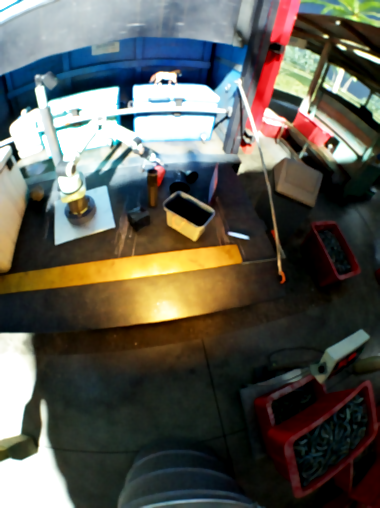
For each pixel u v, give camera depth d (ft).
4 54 1.157
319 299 5.755
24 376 3.796
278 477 3.084
